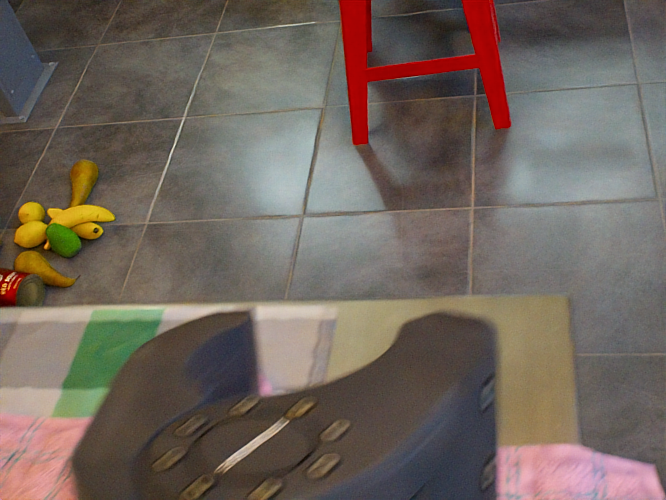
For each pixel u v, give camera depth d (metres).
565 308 0.476
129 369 0.199
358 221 1.678
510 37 1.978
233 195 1.802
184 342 0.215
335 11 2.198
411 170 1.745
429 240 1.608
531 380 0.449
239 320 0.238
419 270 1.563
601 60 1.859
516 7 2.053
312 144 1.862
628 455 1.250
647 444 1.255
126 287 1.682
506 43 1.966
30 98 2.201
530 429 0.431
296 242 1.673
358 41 1.662
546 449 0.416
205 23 2.285
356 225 1.672
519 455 0.418
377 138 1.833
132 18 2.378
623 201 1.577
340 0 1.606
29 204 1.822
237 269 1.656
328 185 1.764
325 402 0.177
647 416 1.284
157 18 2.352
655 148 1.651
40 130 2.102
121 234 1.789
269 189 1.792
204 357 0.214
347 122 1.889
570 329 0.466
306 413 0.173
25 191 1.951
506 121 1.762
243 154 1.886
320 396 0.180
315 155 1.836
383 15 2.142
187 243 1.732
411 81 1.941
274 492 0.147
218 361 0.222
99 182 1.920
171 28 2.302
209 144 1.933
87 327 0.536
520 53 1.931
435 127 1.819
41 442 0.472
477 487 0.193
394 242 1.622
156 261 1.715
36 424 0.486
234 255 1.683
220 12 2.307
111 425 0.174
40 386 0.511
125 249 1.756
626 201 1.576
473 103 1.847
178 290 1.649
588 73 1.838
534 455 0.416
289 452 0.159
